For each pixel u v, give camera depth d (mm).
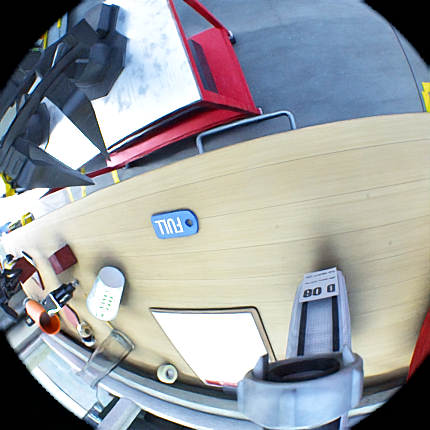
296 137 235
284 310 317
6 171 96
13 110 1130
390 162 203
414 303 237
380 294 255
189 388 528
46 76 94
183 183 300
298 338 125
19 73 110
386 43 653
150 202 329
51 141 582
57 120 543
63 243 479
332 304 136
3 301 349
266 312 329
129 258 390
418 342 221
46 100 539
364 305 270
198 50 762
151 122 442
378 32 643
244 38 919
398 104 768
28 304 793
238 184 276
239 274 320
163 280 378
